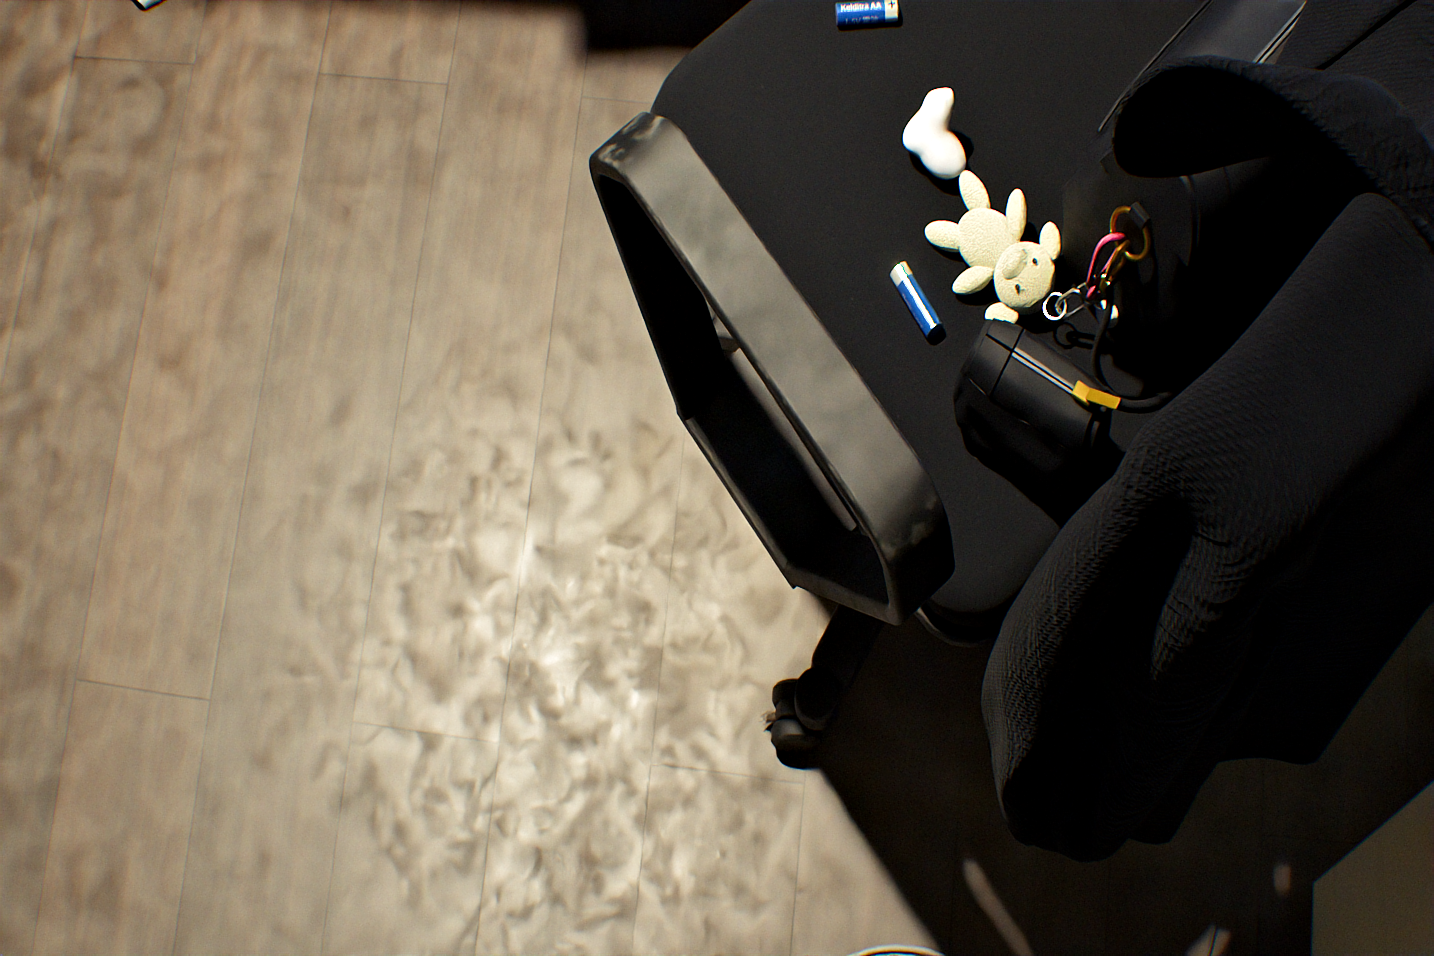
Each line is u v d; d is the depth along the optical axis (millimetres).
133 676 1813
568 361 1897
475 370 1897
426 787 1774
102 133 1993
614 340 1902
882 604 1199
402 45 2011
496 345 1905
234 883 1751
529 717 1792
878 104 1434
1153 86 917
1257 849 1734
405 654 1813
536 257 1932
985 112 1430
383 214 1952
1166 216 1212
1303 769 1755
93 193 1971
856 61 1445
